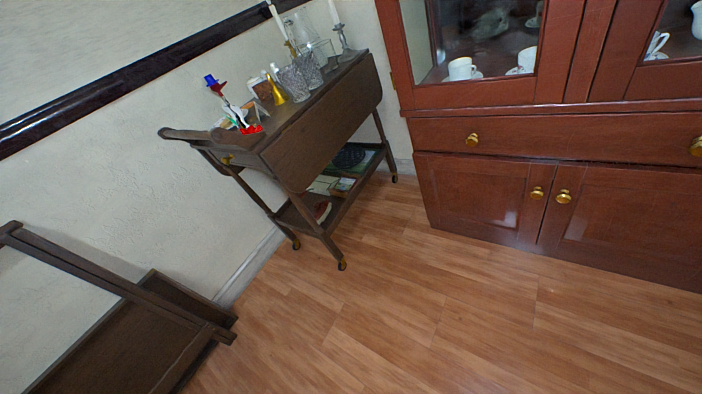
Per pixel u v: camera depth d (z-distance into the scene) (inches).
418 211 48.47
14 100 25.20
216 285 45.40
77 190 29.66
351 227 51.56
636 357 25.46
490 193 31.04
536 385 26.50
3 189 25.49
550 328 29.38
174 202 37.97
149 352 37.01
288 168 28.47
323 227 41.22
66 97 27.62
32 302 28.20
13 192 26.01
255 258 50.54
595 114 19.57
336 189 45.42
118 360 34.46
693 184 19.62
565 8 16.07
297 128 28.62
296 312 42.22
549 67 18.74
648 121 18.21
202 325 38.42
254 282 50.11
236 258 47.79
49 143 27.42
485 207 33.32
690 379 23.34
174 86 35.72
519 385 26.94
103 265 32.56
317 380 33.94
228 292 46.88
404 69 24.66
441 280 37.66
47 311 29.22
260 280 49.94
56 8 26.40
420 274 39.44
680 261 25.27
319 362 35.45
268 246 52.69
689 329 25.56
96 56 29.22
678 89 16.20
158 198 36.26
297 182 29.89
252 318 44.36
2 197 25.51
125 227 33.76
